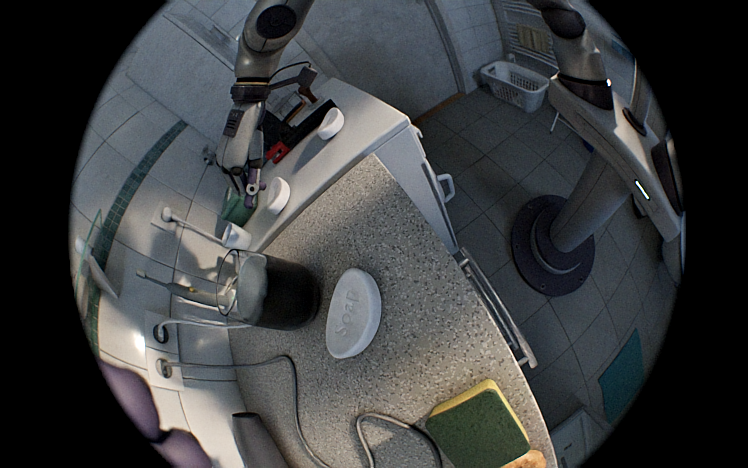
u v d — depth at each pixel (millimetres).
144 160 245
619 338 282
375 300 183
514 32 695
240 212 431
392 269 206
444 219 644
